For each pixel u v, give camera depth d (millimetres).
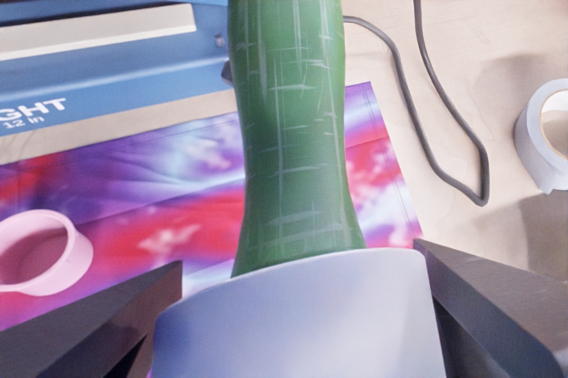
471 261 113
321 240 102
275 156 113
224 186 411
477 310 94
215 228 393
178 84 408
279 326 81
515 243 463
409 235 436
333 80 129
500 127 524
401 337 90
